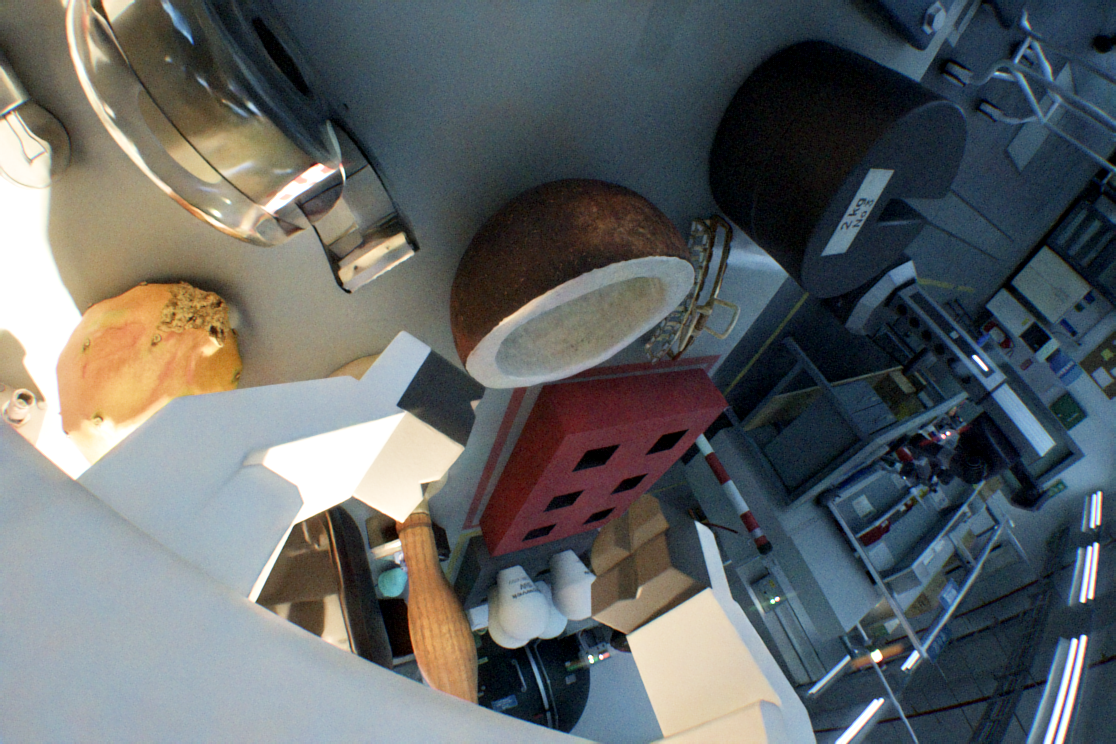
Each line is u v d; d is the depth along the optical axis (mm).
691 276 155
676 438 347
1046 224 2935
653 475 393
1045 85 780
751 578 5862
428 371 57
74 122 86
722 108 167
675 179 190
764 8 134
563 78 138
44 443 159
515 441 328
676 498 4257
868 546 2342
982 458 1450
